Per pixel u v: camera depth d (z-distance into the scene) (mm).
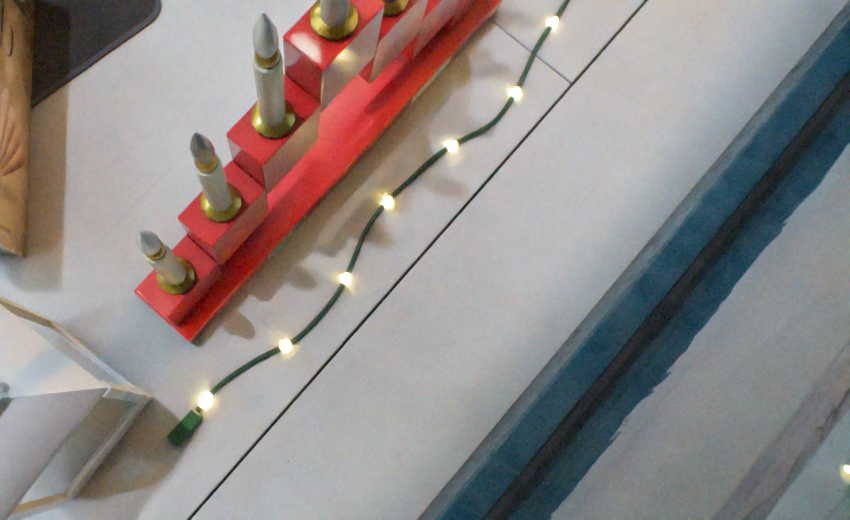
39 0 666
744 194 578
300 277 625
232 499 593
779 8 663
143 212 635
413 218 633
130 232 632
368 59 497
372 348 613
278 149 477
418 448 599
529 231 629
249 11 666
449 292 621
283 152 490
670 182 636
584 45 659
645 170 638
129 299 622
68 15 664
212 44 661
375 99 628
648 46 657
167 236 631
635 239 628
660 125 645
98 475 598
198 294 576
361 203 635
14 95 610
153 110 651
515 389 607
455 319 617
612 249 626
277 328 617
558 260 625
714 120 645
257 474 597
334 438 601
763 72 652
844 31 600
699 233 572
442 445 600
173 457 600
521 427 548
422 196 636
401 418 603
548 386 554
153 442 602
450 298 620
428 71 632
